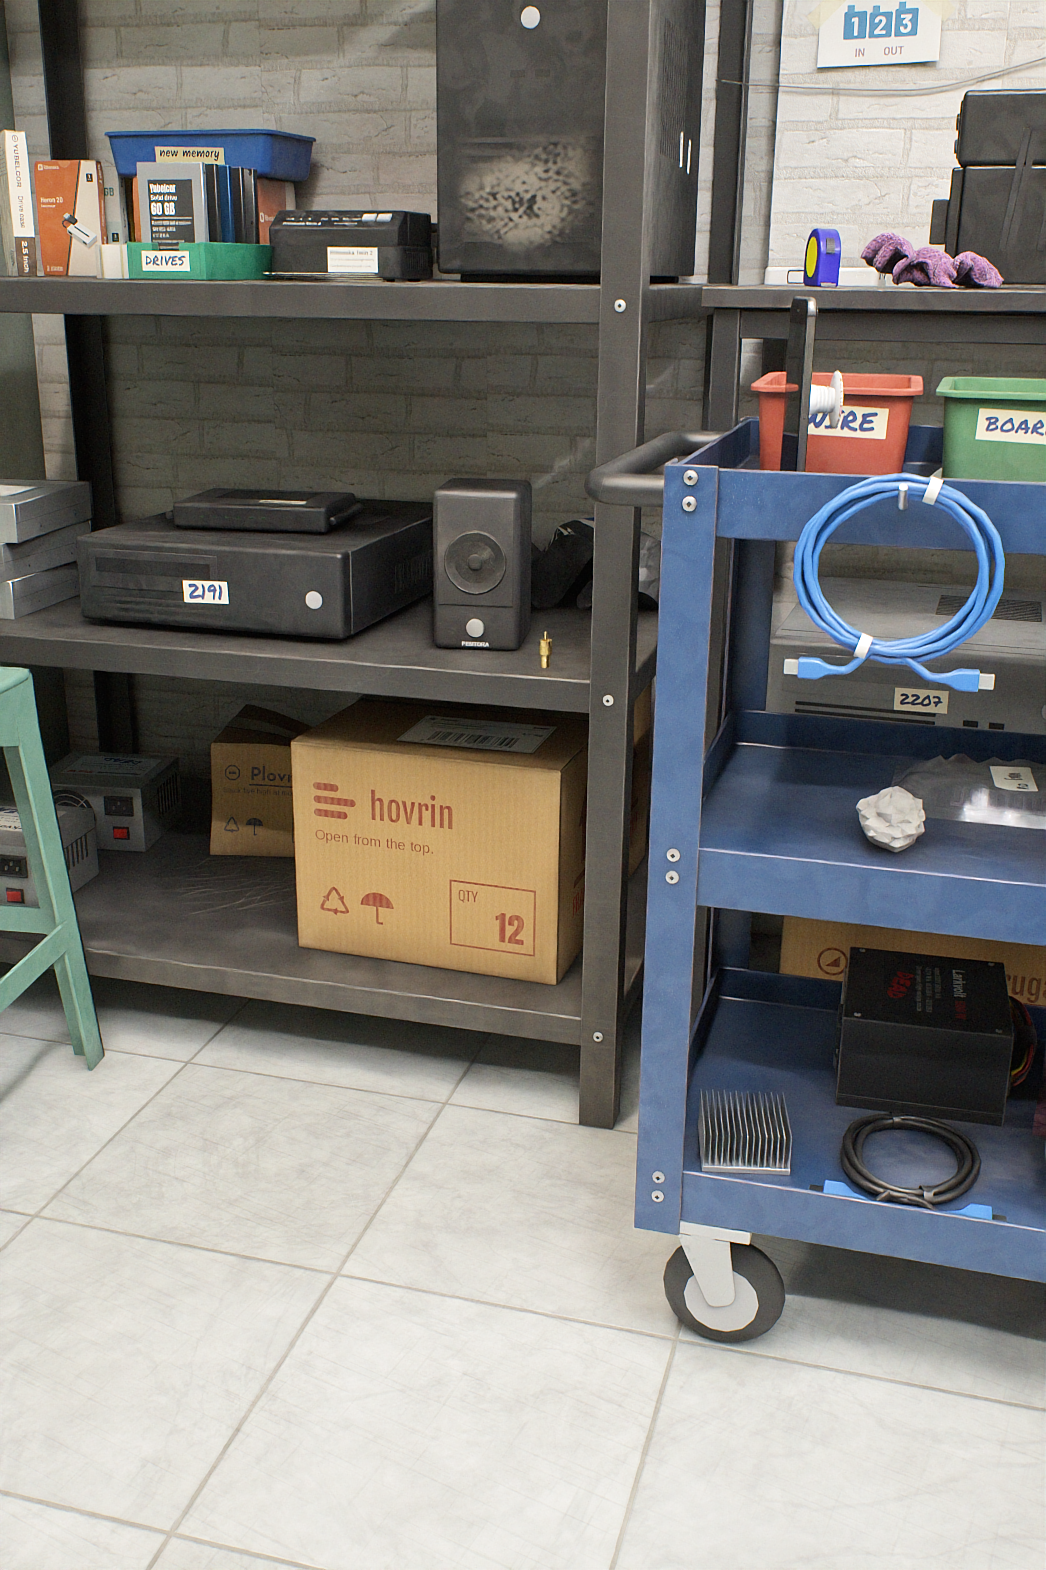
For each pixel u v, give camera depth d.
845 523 0.979
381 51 1.867
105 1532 1.051
